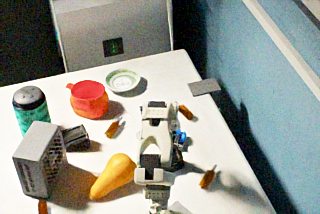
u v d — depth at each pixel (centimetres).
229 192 122.9
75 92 145.4
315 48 106.7
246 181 125.0
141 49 172.2
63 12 156.6
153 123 106.3
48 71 220.1
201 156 131.1
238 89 155.4
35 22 204.6
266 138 142.8
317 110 111.7
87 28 162.0
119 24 164.2
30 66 216.3
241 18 141.0
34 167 117.3
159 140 100.5
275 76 128.3
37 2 199.7
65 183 127.1
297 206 133.0
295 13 111.5
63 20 158.2
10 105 147.6
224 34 156.5
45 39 210.4
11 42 207.2
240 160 129.6
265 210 119.0
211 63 174.7
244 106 153.7
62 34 161.0
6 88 152.7
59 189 126.0
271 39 125.8
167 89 149.1
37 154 116.9
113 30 164.9
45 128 122.5
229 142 133.9
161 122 104.2
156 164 96.9
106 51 168.8
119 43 168.2
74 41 163.7
